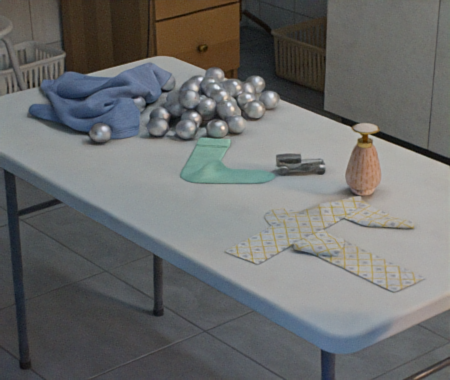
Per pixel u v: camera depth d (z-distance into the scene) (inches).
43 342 124.10
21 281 114.50
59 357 121.67
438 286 79.62
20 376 118.86
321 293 78.98
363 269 81.49
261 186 92.97
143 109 105.42
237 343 123.58
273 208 89.70
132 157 97.86
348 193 91.77
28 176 96.61
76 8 182.75
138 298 131.49
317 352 121.99
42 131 102.64
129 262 138.53
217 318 127.77
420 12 148.69
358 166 89.77
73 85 107.36
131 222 87.98
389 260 82.71
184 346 123.18
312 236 85.63
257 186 92.98
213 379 118.06
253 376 118.43
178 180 94.04
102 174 95.12
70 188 92.98
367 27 156.23
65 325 126.88
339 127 102.80
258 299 78.91
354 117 163.78
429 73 151.00
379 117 160.22
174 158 97.62
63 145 100.06
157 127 100.43
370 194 91.58
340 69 162.61
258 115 103.88
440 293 78.86
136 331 125.72
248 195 91.63
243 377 118.30
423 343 123.23
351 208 88.90
